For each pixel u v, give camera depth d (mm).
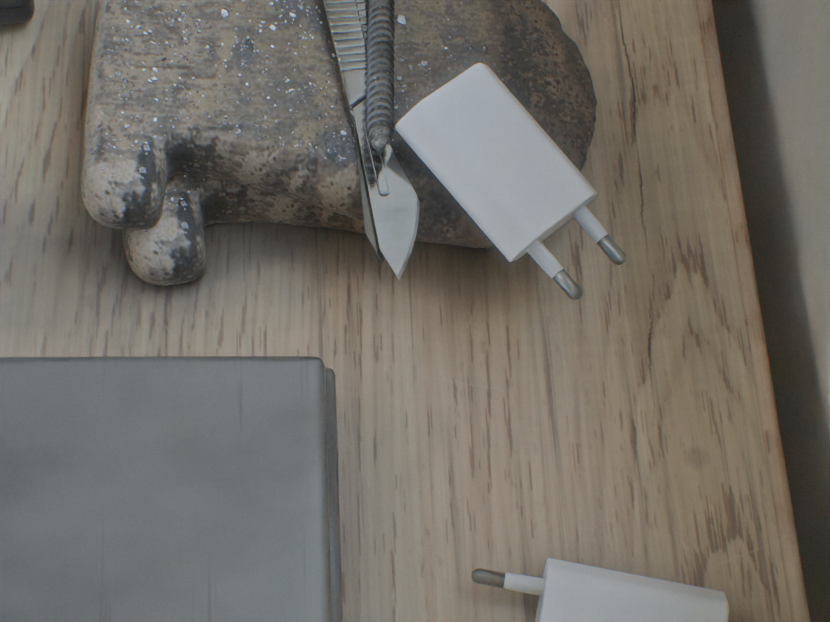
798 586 493
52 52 558
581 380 518
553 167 490
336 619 460
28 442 469
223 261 528
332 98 505
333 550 469
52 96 551
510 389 515
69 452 468
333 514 474
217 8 516
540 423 511
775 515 503
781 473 510
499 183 482
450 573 487
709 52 580
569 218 500
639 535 497
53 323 513
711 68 577
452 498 497
